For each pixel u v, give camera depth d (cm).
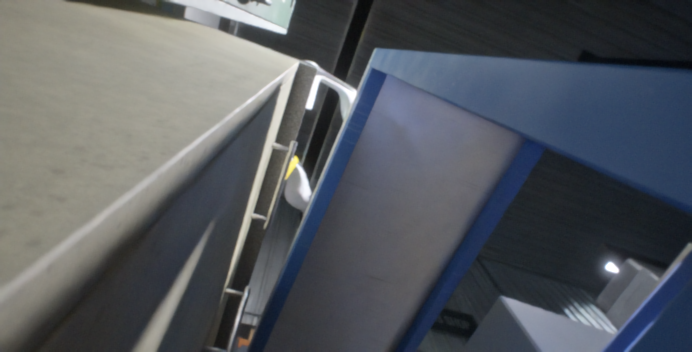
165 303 15.4
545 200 631.7
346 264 78.1
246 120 22.4
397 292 82.1
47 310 6.0
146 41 27.3
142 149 10.2
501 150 70.5
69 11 27.2
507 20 513.3
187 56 27.7
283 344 85.6
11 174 7.1
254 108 24.4
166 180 10.2
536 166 605.1
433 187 72.5
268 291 377.6
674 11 521.9
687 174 8.4
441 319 439.7
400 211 74.1
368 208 73.3
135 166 9.2
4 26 16.9
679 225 669.5
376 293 81.7
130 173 8.8
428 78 29.0
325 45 505.7
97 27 25.3
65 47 17.3
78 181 7.7
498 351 20.8
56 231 6.2
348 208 73.0
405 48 517.6
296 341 85.5
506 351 20.3
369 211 73.6
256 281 385.2
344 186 71.0
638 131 10.0
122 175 8.6
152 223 10.8
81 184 7.7
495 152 70.6
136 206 8.5
